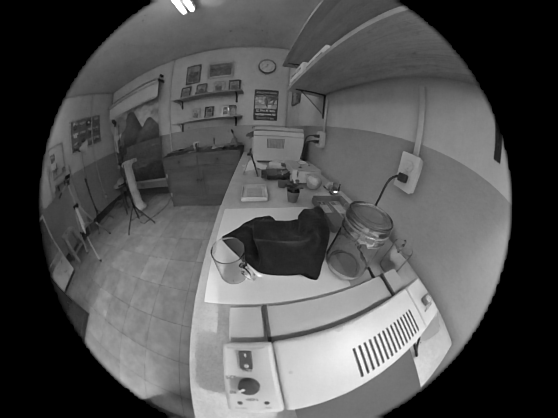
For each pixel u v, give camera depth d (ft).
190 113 5.030
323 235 1.202
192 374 0.208
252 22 1.747
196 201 5.931
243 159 3.807
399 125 0.919
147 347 0.817
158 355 0.807
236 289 0.772
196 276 3.015
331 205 1.788
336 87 1.715
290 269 0.929
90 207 2.633
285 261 0.969
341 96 1.819
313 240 1.079
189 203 5.920
